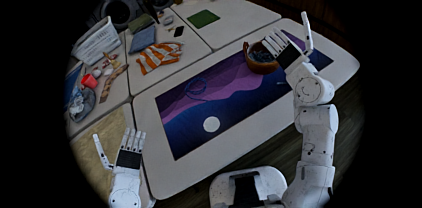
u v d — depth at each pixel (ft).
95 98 2.919
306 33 1.182
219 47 2.881
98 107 2.762
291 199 0.895
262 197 2.238
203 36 3.240
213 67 2.577
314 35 2.477
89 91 2.947
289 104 1.857
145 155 1.921
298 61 1.254
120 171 1.150
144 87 2.726
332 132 0.971
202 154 1.760
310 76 1.036
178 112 2.200
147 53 3.169
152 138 2.050
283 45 1.440
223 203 1.461
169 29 3.863
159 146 1.953
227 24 3.308
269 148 4.112
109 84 3.062
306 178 0.909
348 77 1.848
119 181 0.979
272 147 4.107
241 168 3.990
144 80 2.848
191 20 3.845
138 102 2.536
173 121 2.129
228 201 2.614
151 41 3.528
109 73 3.304
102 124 2.432
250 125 1.826
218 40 3.015
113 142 2.142
